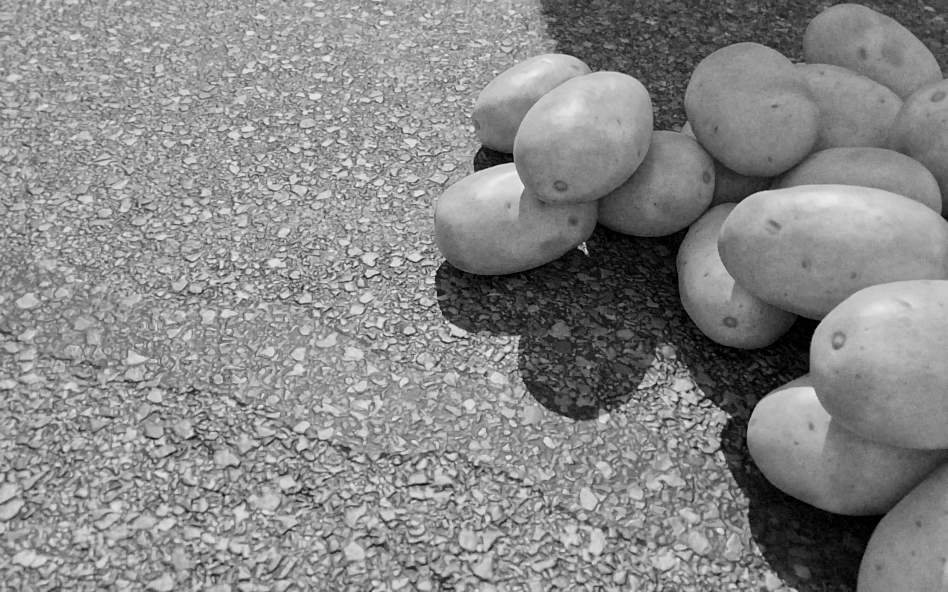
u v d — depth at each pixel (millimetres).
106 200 433
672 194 374
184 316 371
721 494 314
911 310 247
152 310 373
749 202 315
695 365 364
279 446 320
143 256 400
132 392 336
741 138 358
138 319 368
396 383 347
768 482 319
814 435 283
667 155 377
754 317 340
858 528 306
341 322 373
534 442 328
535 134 342
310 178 457
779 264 301
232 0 631
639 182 380
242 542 288
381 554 288
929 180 324
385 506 302
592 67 577
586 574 286
